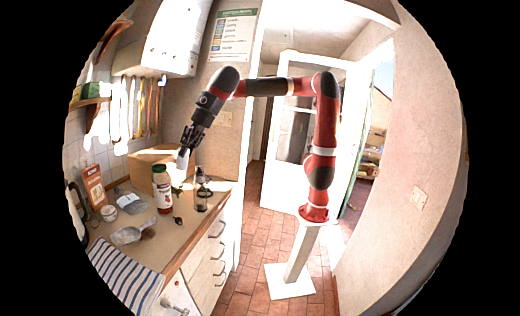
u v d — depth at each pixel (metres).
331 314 0.809
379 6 0.511
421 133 0.553
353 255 1.007
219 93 0.503
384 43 0.848
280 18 1.464
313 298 0.999
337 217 2.226
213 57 0.798
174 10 0.429
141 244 0.386
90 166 0.395
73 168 0.305
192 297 0.499
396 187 0.731
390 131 0.872
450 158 0.326
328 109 0.593
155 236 0.444
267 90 0.680
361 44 1.336
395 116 0.814
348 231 1.909
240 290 1.045
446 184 0.336
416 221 0.488
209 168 0.982
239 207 1.076
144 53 0.411
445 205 0.313
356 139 1.809
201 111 0.500
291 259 1.112
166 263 0.358
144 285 0.248
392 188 0.770
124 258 0.295
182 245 0.447
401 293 0.459
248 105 0.879
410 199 0.574
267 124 4.093
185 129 0.471
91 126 0.384
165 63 0.545
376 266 0.672
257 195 2.629
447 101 0.317
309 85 0.661
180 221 0.526
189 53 0.677
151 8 0.344
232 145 0.918
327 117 0.601
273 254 1.497
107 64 0.405
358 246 0.984
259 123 4.119
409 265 0.406
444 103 0.345
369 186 3.504
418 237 0.433
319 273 1.274
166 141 0.991
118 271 0.235
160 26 0.413
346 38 1.587
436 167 0.423
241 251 1.483
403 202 0.635
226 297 0.954
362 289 0.687
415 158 0.594
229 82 0.505
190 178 0.910
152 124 0.881
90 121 0.367
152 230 0.464
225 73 0.495
